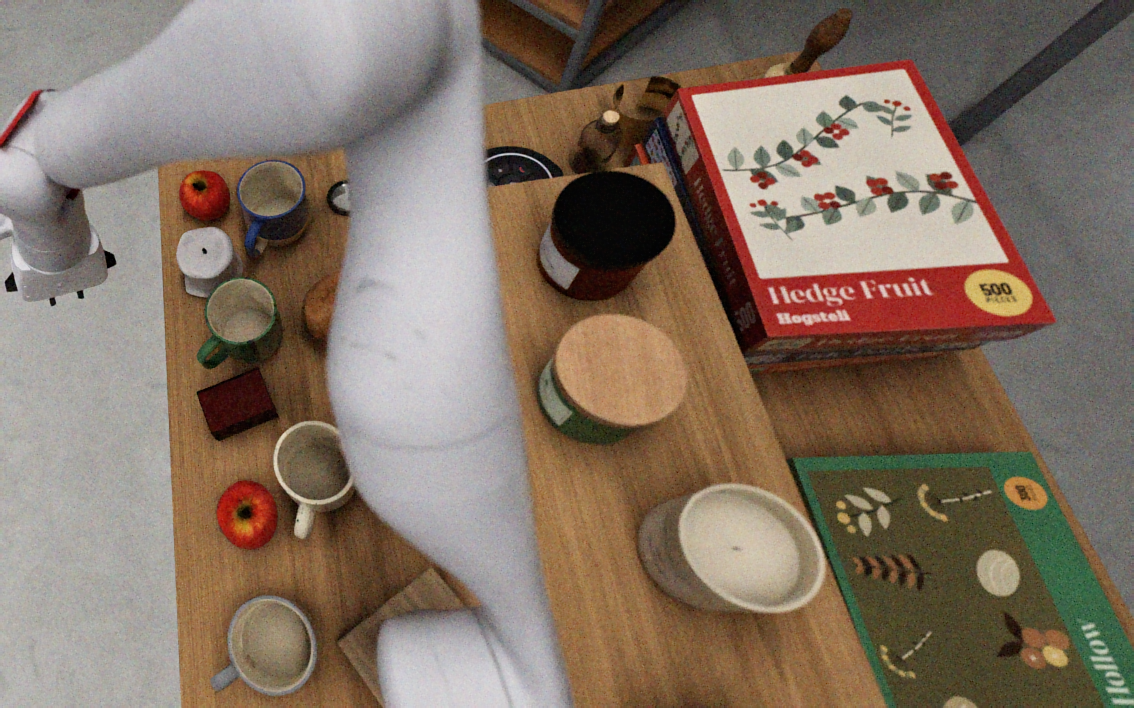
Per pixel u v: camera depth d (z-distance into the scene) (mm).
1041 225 1358
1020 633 584
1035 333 1292
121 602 1513
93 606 1524
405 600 737
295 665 746
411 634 463
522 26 1762
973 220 623
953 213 629
